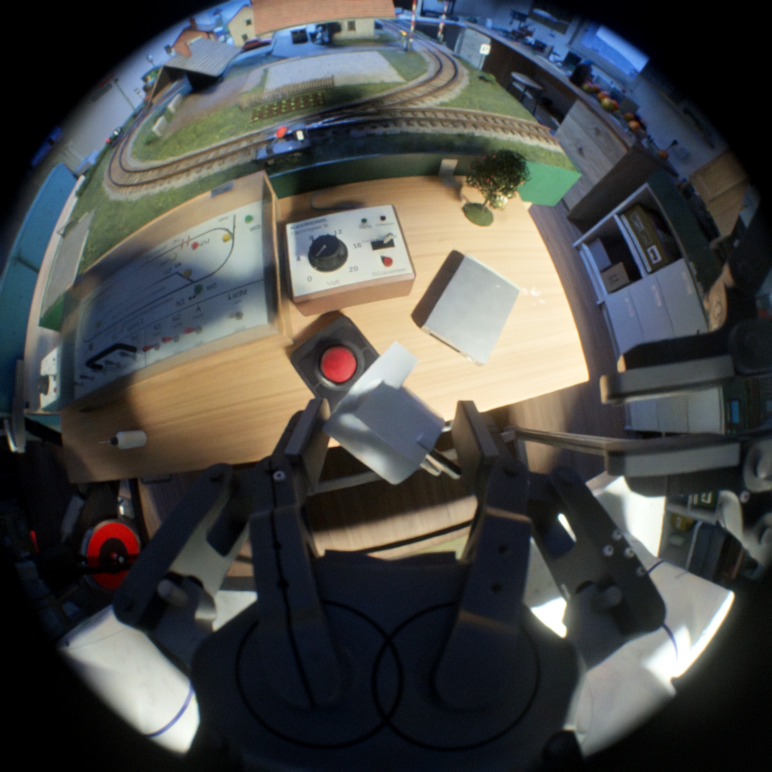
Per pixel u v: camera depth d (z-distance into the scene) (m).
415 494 1.121
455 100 0.357
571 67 0.538
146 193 0.303
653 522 0.338
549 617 0.314
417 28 0.951
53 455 0.969
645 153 0.523
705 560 0.479
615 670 0.096
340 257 0.277
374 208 0.299
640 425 1.054
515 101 0.375
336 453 1.119
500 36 0.597
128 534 0.823
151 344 0.294
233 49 0.220
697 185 0.308
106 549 0.633
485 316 0.338
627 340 1.070
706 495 0.570
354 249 0.293
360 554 0.051
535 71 0.933
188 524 0.050
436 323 0.333
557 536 0.065
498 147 0.344
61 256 0.281
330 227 0.294
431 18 0.697
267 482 0.066
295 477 0.076
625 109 0.511
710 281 0.455
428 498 1.122
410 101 0.338
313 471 0.090
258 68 0.360
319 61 0.364
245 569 1.044
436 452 0.096
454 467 0.096
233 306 0.304
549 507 0.064
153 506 1.035
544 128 0.354
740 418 0.387
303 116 0.329
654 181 0.514
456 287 0.339
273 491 0.064
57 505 0.926
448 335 0.333
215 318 0.302
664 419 0.873
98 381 0.282
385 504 1.111
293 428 0.096
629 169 0.701
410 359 0.106
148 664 0.110
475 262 0.343
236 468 1.088
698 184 0.300
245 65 0.365
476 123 0.338
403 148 0.330
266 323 0.305
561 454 1.168
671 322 0.743
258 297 0.307
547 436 0.792
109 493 0.787
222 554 0.060
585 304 1.246
